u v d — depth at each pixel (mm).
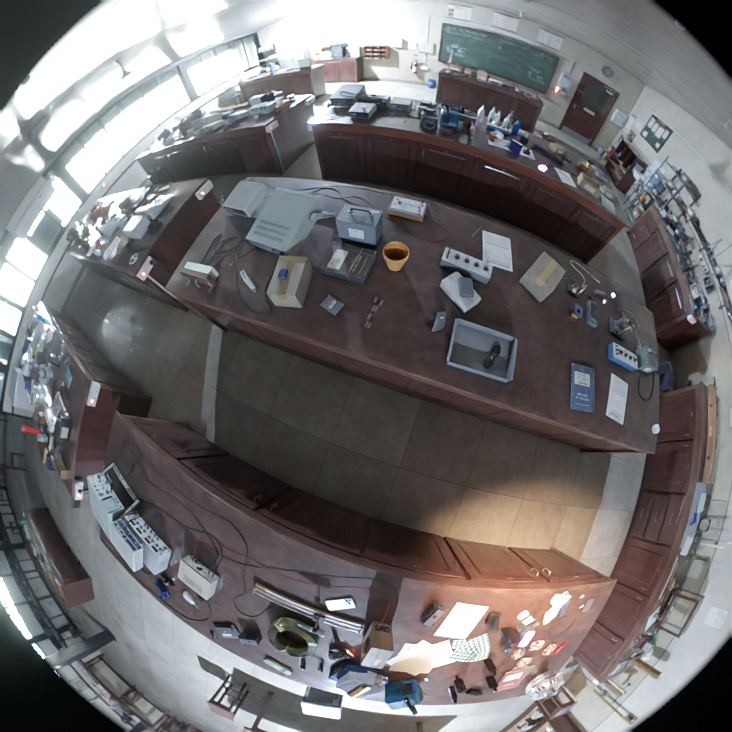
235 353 2192
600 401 1161
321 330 1290
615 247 2668
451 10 1850
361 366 1578
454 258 1338
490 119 2004
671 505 1086
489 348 1254
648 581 813
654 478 1495
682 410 1386
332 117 2055
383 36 3054
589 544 1579
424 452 1949
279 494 1527
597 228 1959
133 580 1336
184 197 1724
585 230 2085
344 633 817
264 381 2118
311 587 912
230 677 996
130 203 1863
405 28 2700
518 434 1969
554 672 487
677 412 1458
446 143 1935
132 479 1022
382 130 1995
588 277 1411
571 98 2921
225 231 1526
